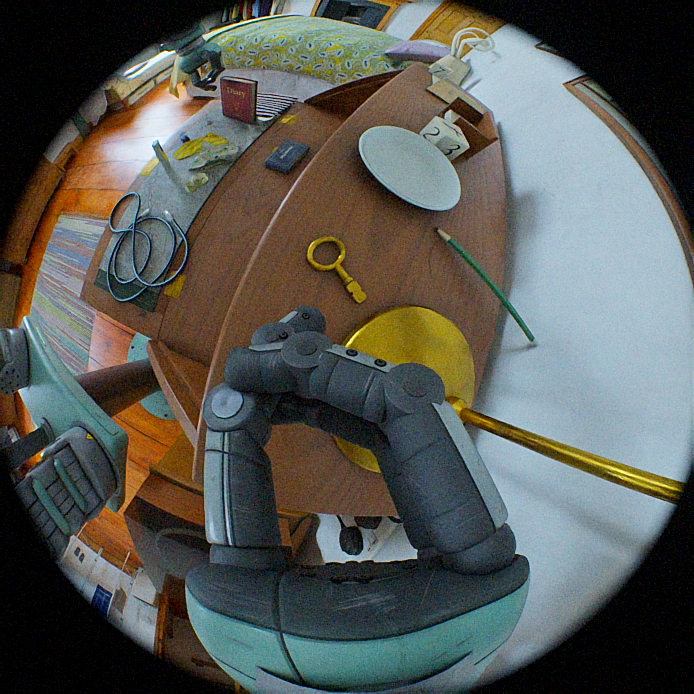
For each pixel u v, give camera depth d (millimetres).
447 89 174
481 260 191
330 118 387
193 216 327
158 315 328
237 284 377
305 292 144
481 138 140
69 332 617
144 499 223
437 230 169
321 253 145
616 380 79
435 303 175
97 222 613
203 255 349
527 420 157
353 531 286
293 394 84
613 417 73
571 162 104
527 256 201
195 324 357
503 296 168
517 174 215
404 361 149
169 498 273
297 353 68
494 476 164
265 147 354
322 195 142
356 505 168
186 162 293
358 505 168
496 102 239
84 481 120
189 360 344
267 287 137
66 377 188
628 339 71
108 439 218
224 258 364
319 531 431
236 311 132
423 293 171
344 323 154
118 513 726
